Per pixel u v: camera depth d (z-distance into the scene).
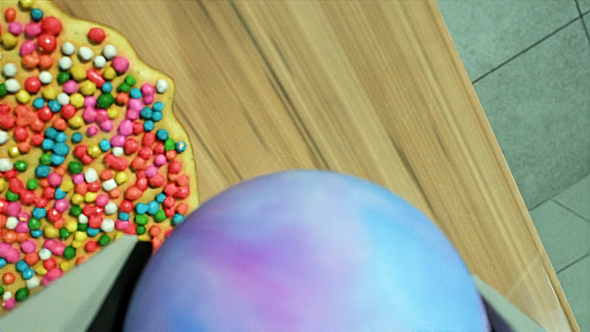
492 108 1.110
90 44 0.092
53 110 0.092
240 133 0.107
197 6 0.098
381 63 0.108
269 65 0.104
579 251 1.029
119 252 0.060
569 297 0.953
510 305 0.060
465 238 0.124
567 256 1.035
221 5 0.099
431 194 0.119
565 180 1.194
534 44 1.085
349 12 0.104
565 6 1.073
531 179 1.178
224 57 0.102
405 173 0.116
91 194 0.098
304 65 0.105
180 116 0.104
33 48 0.089
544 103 1.128
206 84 0.103
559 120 1.147
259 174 0.110
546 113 1.136
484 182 0.120
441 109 0.113
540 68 1.103
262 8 0.101
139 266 0.060
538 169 1.173
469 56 1.068
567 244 1.060
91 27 0.092
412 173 0.116
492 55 1.076
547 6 1.066
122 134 0.096
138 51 0.099
